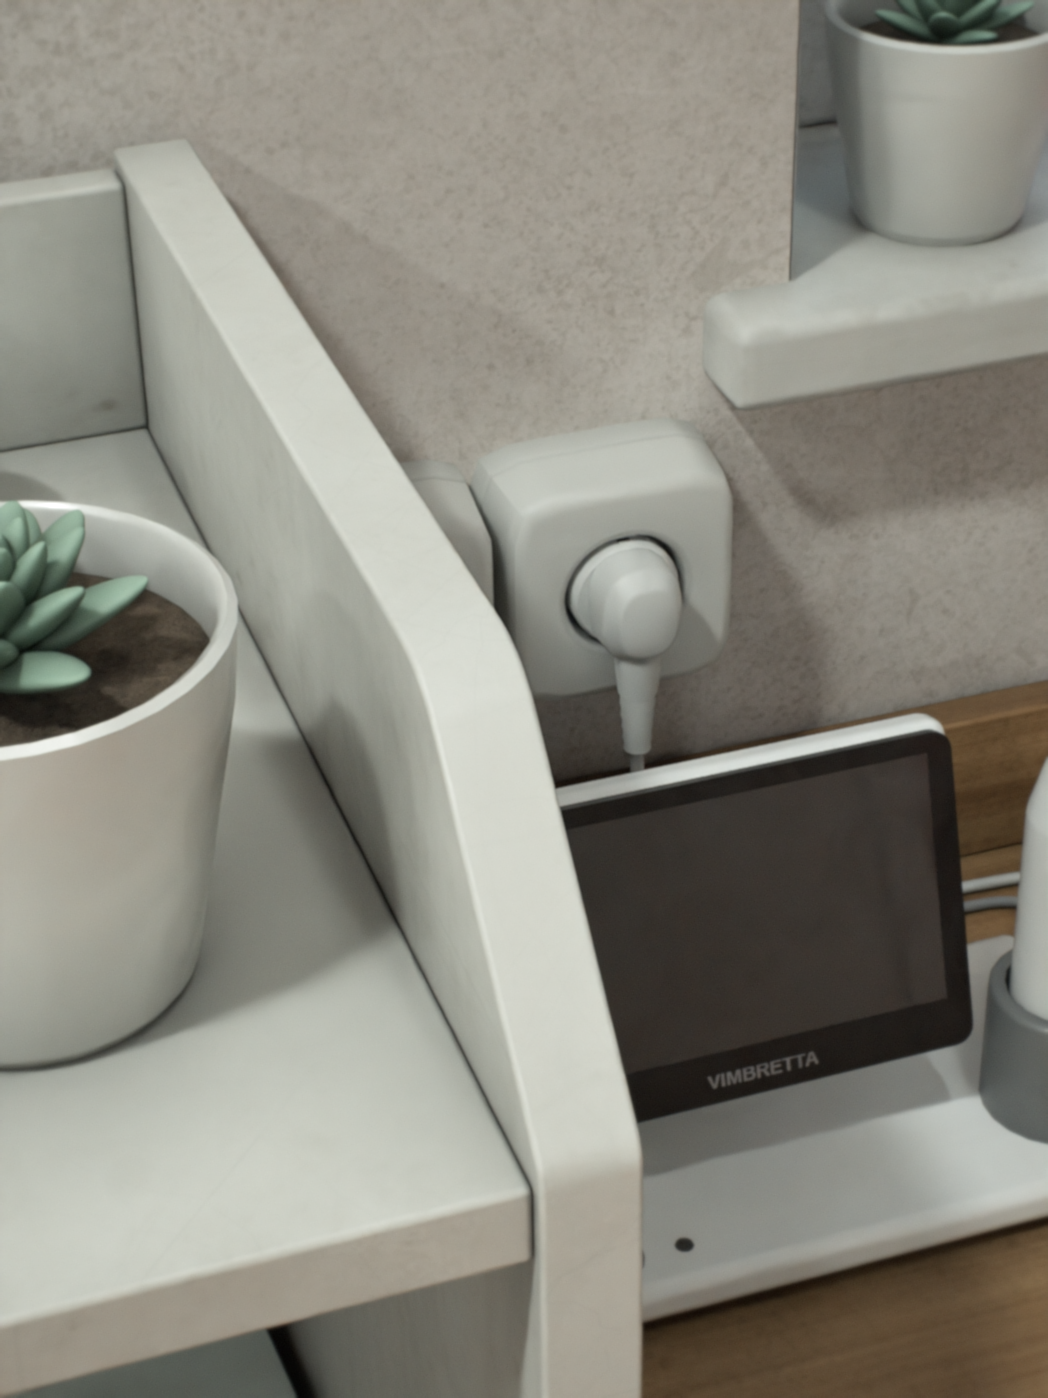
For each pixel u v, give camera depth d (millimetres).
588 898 818
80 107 799
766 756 832
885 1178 865
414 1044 592
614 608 880
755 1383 820
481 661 572
